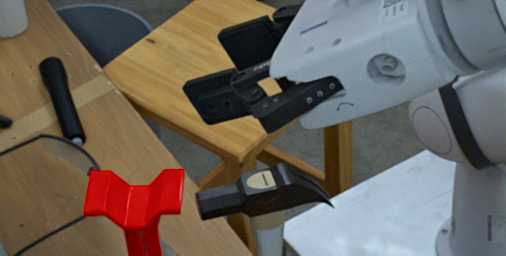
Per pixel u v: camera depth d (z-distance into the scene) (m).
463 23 0.617
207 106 0.721
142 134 1.450
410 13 0.630
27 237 1.333
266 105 0.666
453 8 0.617
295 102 0.661
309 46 0.662
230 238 1.317
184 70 1.948
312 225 1.484
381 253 1.445
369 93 0.652
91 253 1.311
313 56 0.654
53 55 1.574
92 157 1.366
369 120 2.730
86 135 1.454
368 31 0.639
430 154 1.568
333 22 0.666
